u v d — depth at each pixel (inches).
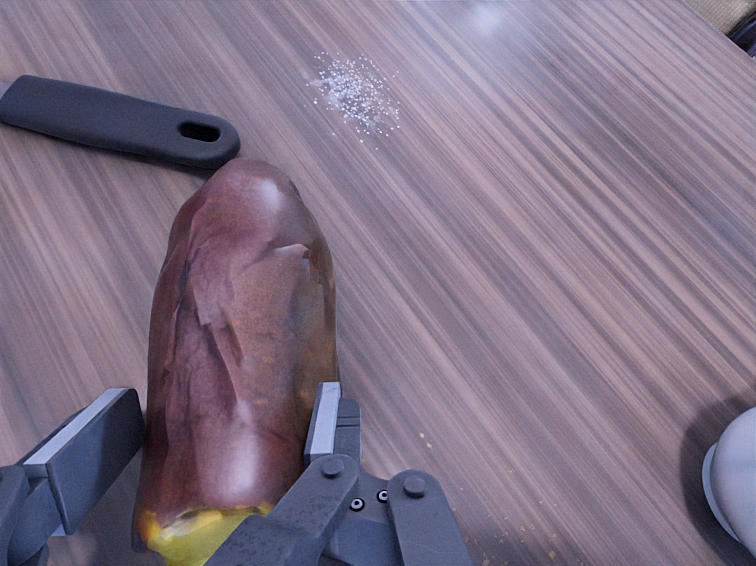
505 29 11.89
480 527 6.70
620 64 12.11
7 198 7.59
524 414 7.55
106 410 4.67
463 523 6.68
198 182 8.35
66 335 6.84
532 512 6.91
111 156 8.27
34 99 7.82
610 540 6.94
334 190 8.80
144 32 9.68
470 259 8.66
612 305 8.78
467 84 10.74
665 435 7.82
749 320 9.20
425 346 7.76
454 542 2.98
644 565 6.87
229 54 9.83
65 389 6.53
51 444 4.11
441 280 8.36
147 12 9.94
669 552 7.01
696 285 9.35
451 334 7.93
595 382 8.02
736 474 6.43
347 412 4.88
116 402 4.86
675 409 8.07
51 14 9.45
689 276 9.42
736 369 8.65
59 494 3.96
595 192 9.97
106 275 7.33
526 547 6.69
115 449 4.82
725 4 23.25
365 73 10.30
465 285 8.40
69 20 9.46
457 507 6.76
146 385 6.74
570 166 10.17
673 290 9.19
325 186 8.80
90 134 7.74
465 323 8.07
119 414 4.91
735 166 11.15
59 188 7.83
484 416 7.42
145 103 8.05
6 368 6.51
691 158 11.00
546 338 8.22
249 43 10.08
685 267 9.50
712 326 8.98
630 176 10.37
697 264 9.59
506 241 8.99
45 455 3.95
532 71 11.35
